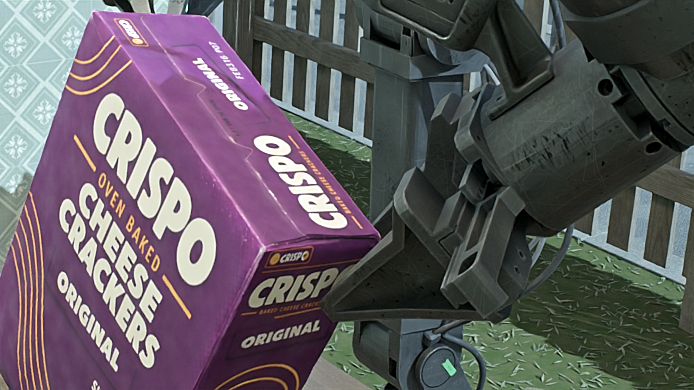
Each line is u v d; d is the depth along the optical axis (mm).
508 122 507
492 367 2955
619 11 456
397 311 540
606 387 2873
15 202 1321
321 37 4403
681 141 486
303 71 4509
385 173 1015
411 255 532
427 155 569
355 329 1074
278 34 4537
